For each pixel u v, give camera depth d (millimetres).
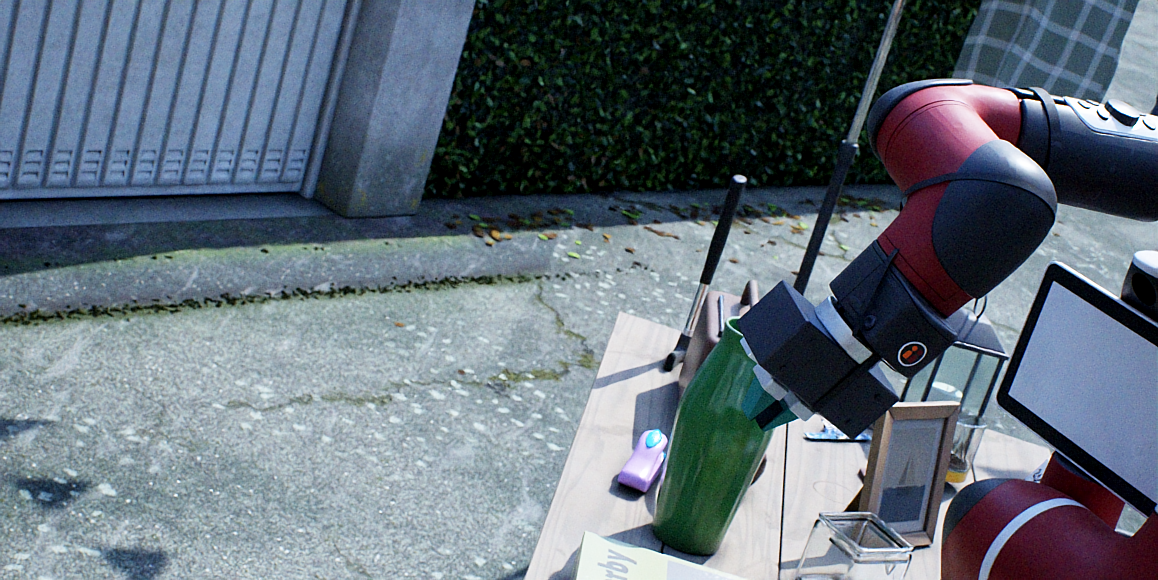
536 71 5872
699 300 2878
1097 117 1551
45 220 4721
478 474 4065
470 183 5921
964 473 2704
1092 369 1756
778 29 6764
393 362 4518
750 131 6936
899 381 5523
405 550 3641
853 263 1424
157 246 4787
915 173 1426
